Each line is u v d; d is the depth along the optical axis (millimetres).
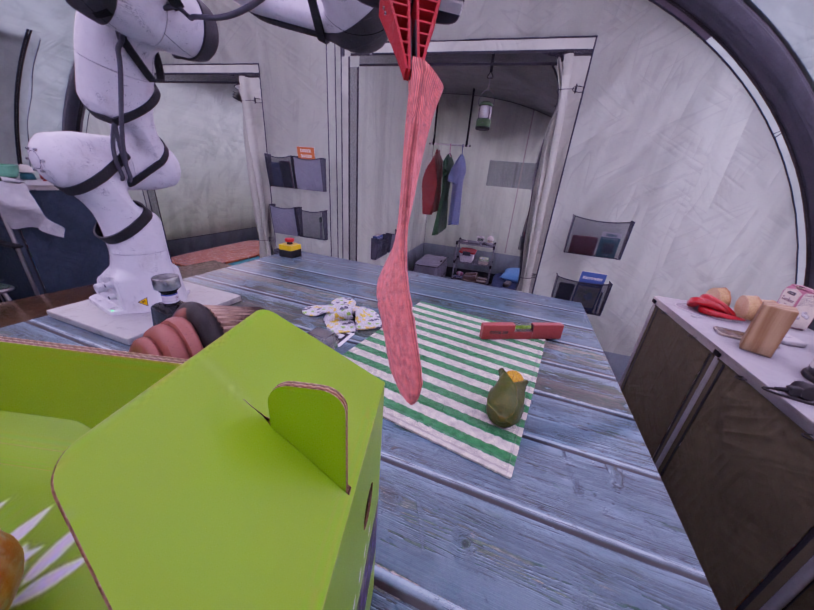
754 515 745
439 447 463
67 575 99
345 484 127
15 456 134
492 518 372
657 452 1162
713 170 1269
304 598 94
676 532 374
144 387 116
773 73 1060
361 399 173
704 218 1329
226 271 1113
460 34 1363
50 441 141
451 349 725
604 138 1338
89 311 724
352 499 129
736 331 1049
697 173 1284
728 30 1062
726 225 1318
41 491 122
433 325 835
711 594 318
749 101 1165
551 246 1555
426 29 260
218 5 1638
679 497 1004
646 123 1282
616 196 1401
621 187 1386
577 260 1541
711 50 1148
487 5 1304
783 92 1070
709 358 993
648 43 1196
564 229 1510
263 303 886
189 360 106
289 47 1608
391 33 261
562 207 1479
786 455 699
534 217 1480
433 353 702
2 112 1893
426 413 522
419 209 3543
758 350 916
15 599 93
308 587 97
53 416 127
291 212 1889
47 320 704
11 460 133
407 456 444
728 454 852
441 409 534
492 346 755
